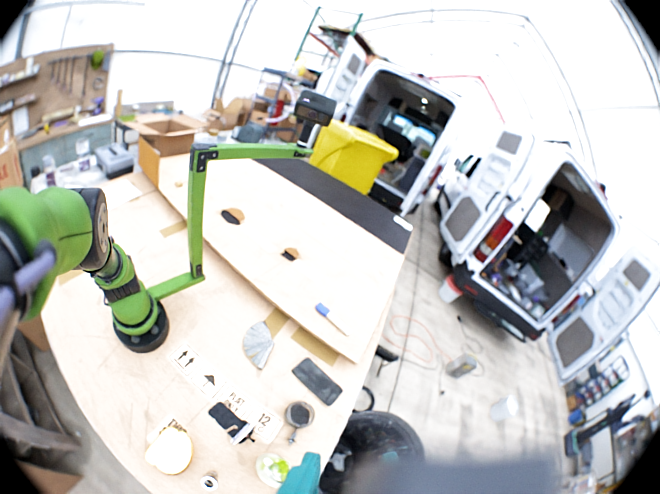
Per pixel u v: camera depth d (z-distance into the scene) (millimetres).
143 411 276
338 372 581
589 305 1265
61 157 980
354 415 753
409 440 692
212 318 562
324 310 663
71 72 690
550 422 1222
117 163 780
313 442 390
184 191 874
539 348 2615
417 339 1964
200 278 554
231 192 1015
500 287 2274
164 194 800
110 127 1431
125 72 1559
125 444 184
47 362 406
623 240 1840
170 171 952
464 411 1375
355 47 2149
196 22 1889
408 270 2910
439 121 3642
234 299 645
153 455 197
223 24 2305
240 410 398
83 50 643
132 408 264
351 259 962
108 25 766
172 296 549
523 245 2890
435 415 1310
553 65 2444
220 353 494
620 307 744
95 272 155
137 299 350
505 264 2989
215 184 1017
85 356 268
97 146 1391
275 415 420
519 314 2119
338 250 978
